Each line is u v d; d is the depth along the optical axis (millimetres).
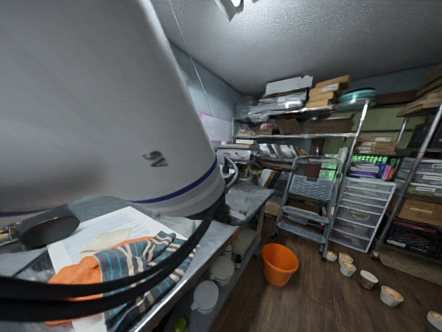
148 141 57
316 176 1829
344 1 665
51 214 440
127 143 53
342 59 1095
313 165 1753
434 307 853
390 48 962
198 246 445
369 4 675
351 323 762
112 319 252
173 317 602
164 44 54
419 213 1019
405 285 987
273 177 1605
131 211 657
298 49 999
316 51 1014
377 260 1203
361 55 1042
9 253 392
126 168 60
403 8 689
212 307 607
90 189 67
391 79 1262
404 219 1065
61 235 447
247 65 1215
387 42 909
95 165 54
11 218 61
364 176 1234
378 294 920
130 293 60
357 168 1268
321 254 1203
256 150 1394
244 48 1005
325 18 755
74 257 388
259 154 1313
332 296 899
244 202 803
